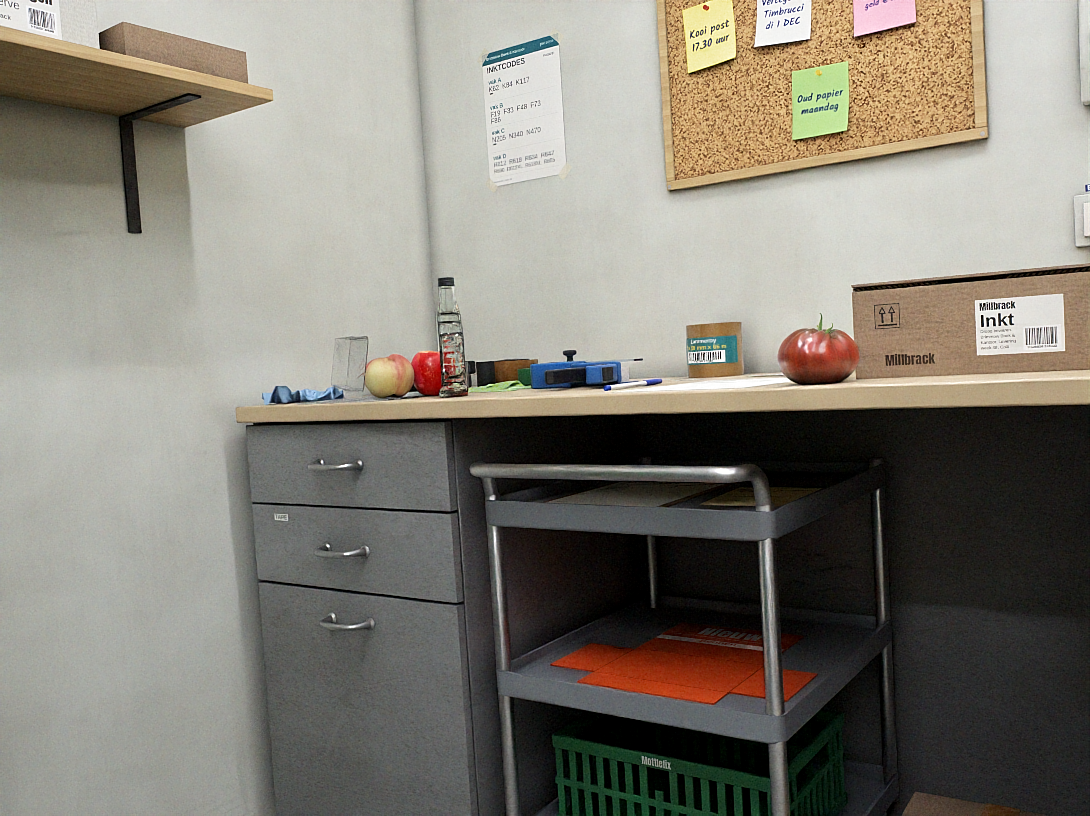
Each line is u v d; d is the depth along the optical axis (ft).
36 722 5.155
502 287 7.390
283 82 6.596
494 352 7.482
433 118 7.642
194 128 6.021
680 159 6.443
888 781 5.695
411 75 7.633
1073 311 3.924
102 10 5.544
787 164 6.020
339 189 6.990
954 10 5.430
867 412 5.848
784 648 5.531
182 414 5.909
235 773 6.164
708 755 5.999
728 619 6.228
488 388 6.304
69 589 5.315
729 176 6.241
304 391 6.161
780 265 6.143
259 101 5.483
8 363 5.077
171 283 5.867
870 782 5.857
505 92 7.228
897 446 5.764
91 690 5.405
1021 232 5.354
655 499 5.280
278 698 6.141
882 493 5.706
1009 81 5.329
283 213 6.572
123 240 5.619
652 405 4.389
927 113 5.552
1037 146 5.277
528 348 7.298
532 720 5.757
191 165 5.998
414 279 7.611
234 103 5.491
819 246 5.993
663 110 6.467
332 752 5.892
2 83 4.875
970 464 5.542
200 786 5.955
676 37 6.391
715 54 6.232
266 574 6.112
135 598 5.632
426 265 7.728
